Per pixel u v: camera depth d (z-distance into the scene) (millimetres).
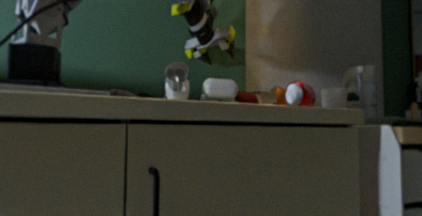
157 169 574
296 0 1325
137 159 585
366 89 1224
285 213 728
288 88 896
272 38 1259
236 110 670
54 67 622
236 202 673
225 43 975
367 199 904
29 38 597
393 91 1543
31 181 510
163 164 607
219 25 1133
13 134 502
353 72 1170
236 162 677
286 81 1279
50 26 624
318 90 1354
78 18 927
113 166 566
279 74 1266
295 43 1310
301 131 761
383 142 866
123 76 975
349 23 1459
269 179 713
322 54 1374
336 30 1420
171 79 681
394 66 1556
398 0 1597
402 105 1568
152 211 593
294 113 739
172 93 660
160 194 601
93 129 555
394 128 854
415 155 856
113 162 567
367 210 903
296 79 1303
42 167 517
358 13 1490
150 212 591
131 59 989
